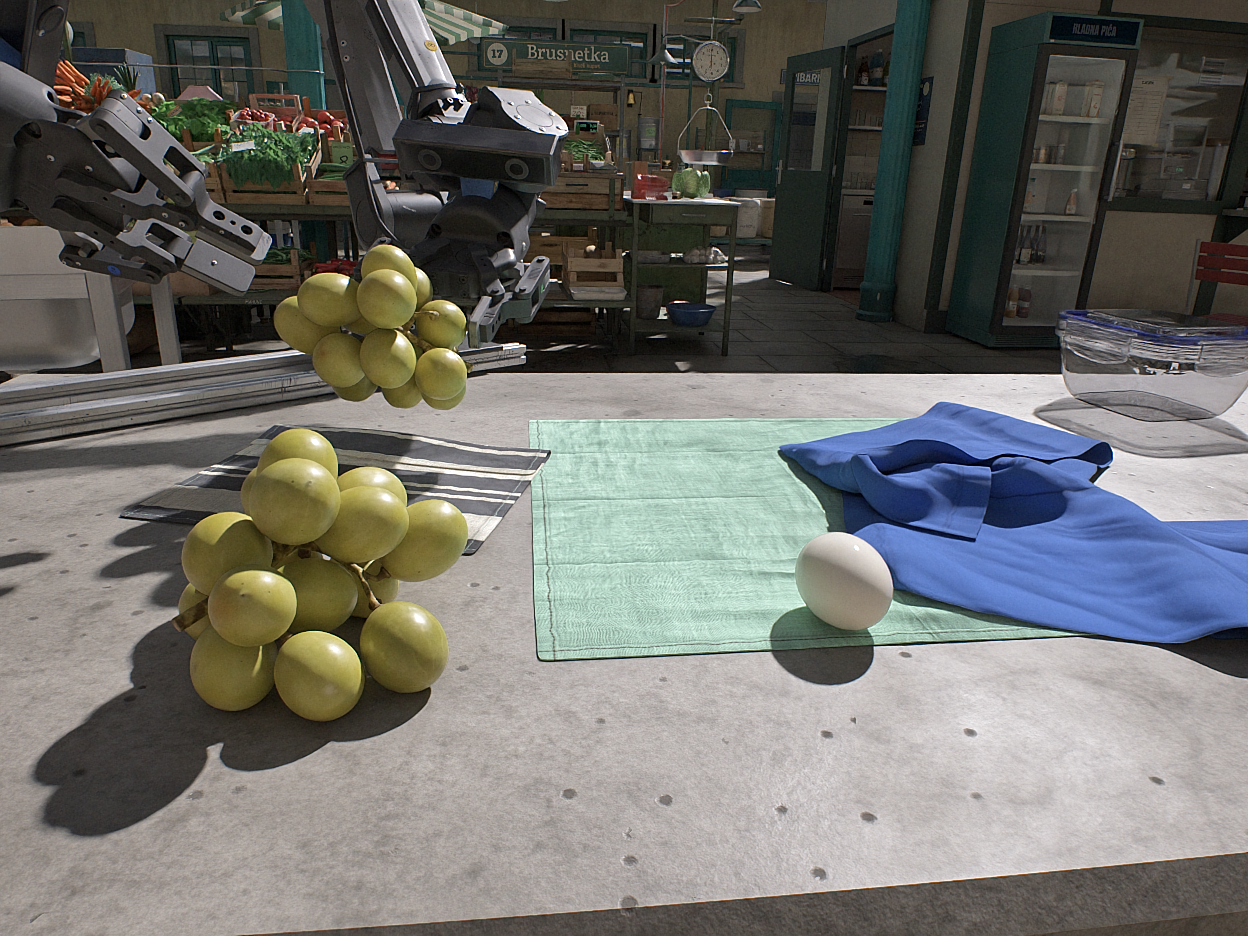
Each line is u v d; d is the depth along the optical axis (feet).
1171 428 2.453
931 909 0.827
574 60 28.937
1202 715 1.114
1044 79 15.302
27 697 1.074
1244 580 1.407
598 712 1.088
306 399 2.463
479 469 1.919
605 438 2.182
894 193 19.185
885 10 20.490
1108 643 1.286
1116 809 0.941
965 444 2.070
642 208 15.587
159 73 39.584
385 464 1.941
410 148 2.058
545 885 0.821
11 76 1.371
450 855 0.853
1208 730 1.083
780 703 1.118
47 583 1.363
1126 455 2.192
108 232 1.531
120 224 1.541
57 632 1.224
